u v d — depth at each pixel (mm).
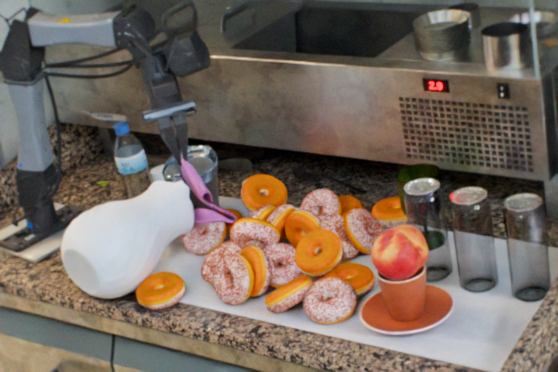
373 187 2510
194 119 2557
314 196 2354
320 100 2336
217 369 2203
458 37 2174
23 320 2494
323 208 2334
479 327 1978
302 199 2517
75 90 2732
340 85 2290
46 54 2731
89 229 2193
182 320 2166
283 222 2289
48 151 2494
